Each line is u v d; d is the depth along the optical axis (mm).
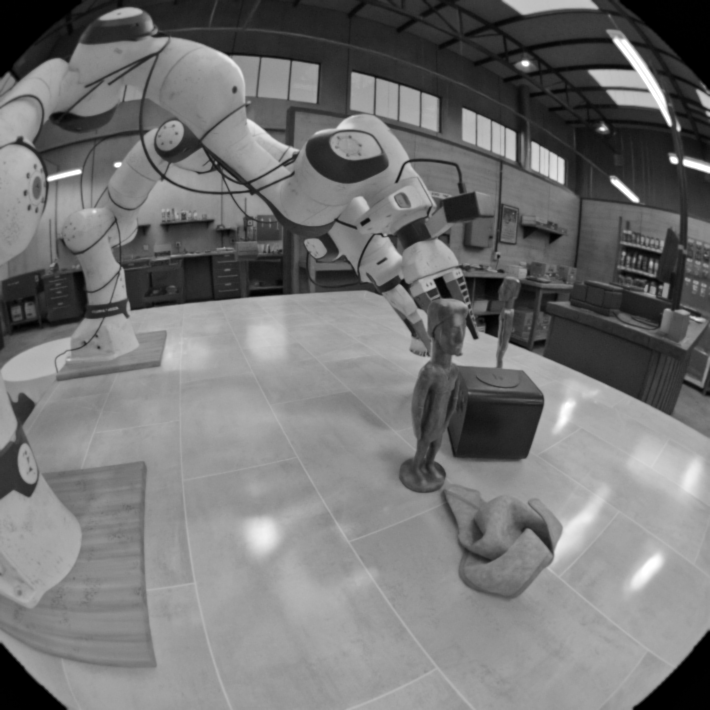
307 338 970
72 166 3863
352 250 581
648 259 3123
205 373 710
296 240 2439
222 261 5289
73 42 2259
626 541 273
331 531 334
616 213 3545
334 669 187
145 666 151
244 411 567
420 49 5793
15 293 3602
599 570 247
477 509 348
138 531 279
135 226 750
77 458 388
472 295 2994
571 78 5607
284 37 4571
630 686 82
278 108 5234
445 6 3925
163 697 129
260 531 326
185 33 3672
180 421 520
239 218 5758
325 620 233
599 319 1063
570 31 3349
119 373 684
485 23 4178
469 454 444
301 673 182
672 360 1207
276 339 953
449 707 147
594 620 191
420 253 412
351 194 394
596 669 135
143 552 267
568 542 295
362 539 324
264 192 445
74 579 197
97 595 192
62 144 3499
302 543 316
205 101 312
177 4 3127
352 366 780
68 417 485
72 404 530
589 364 1141
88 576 207
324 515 356
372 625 229
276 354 838
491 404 413
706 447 404
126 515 296
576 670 145
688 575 177
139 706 108
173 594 234
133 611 191
